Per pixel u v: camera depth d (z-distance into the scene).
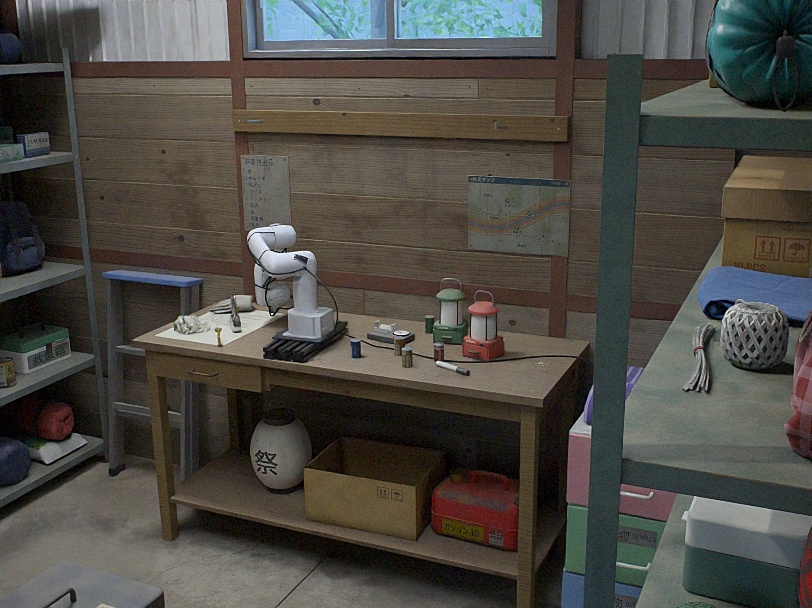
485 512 3.114
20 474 3.839
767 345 1.307
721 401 1.225
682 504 1.835
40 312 4.329
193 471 3.972
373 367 3.041
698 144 0.947
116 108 3.856
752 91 1.015
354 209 3.522
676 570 1.610
